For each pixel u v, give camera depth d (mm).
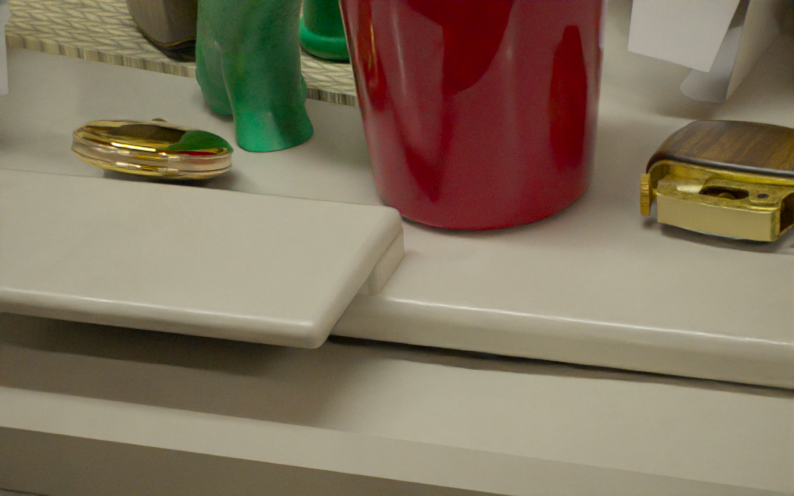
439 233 710
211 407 665
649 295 669
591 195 725
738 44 814
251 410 662
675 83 791
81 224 695
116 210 702
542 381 668
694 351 651
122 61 832
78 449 673
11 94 819
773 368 645
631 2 854
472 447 638
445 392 665
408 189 706
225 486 662
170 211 699
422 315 675
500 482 633
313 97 798
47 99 813
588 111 703
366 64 692
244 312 644
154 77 823
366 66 693
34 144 782
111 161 719
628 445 634
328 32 810
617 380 664
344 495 650
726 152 704
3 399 680
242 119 767
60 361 692
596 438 638
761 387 655
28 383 682
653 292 671
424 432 646
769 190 687
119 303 654
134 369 685
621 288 674
